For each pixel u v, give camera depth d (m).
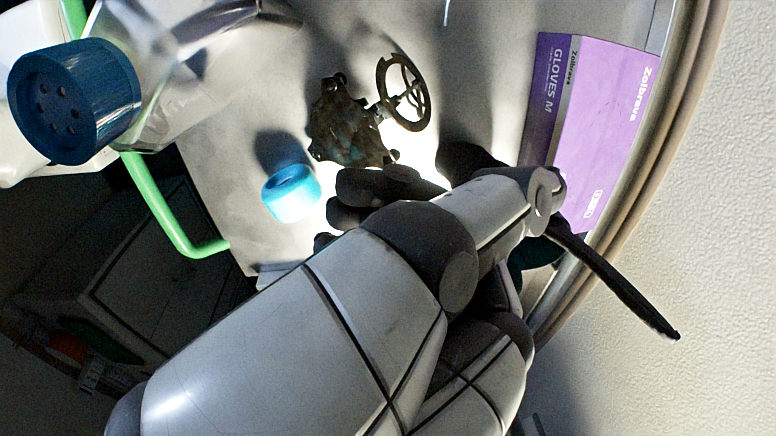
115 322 0.554
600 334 0.420
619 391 0.351
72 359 0.511
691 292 0.232
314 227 0.318
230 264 1.454
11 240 0.430
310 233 0.323
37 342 0.470
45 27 0.131
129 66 0.052
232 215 0.287
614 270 0.128
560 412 0.529
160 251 0.869
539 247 0.208
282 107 0.220
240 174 0.256
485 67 0.220
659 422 0.249
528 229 0.071
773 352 0.108
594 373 0.427
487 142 0.274
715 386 0.173
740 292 0.161
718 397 0.164
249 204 0.282
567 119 0.196
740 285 0.161
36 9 0.110
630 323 0.346
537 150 0.249
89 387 0.584
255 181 0.264
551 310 0.596
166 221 0.249
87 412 0.588
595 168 0.237
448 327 0.058
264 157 0.249
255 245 0.323
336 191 0.118
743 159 0.150
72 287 0.487
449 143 0.268
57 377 0.511
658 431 0.245
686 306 0.239
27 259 0.493
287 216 0.231
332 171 0.273
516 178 0.072
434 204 0.057
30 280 0.492
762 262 0.135
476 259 0.051
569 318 0.523
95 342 0.582
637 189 0.318
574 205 0.269
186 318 0.963
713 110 0.176
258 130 0.230
